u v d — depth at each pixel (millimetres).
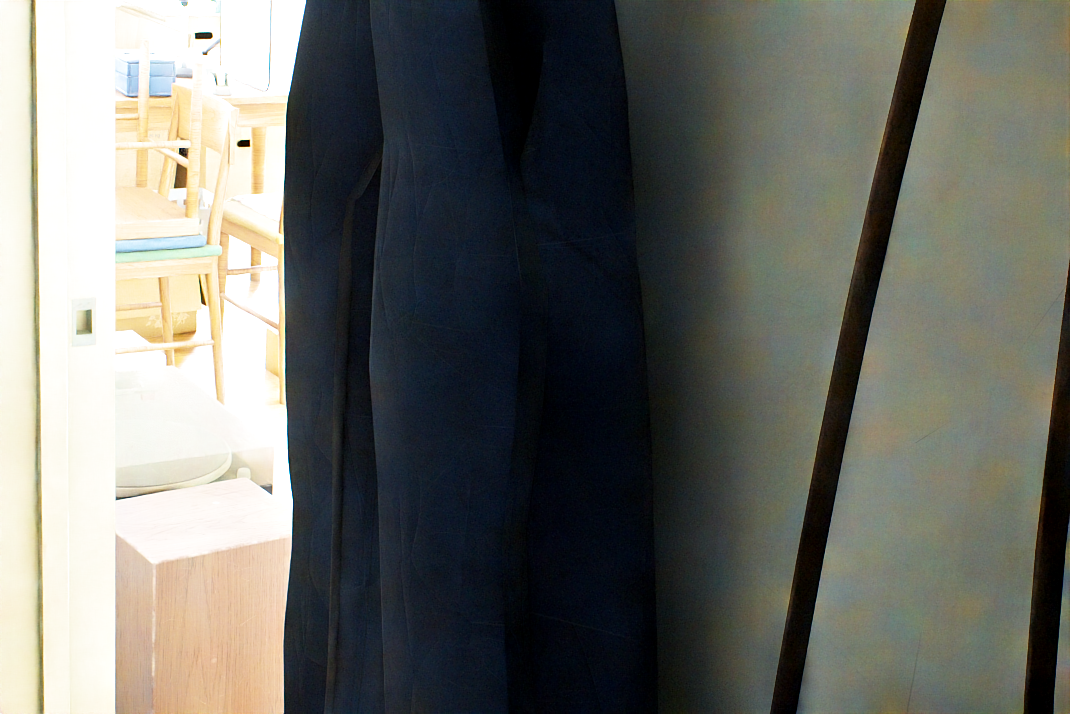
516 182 752
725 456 808
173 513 2560
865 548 735
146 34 7183
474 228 748
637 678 816
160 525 2517
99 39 1808
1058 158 630
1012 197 650
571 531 789
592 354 777
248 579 2495
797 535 771
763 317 776
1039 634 578
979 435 675
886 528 723
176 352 5289
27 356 1862
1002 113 650
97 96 1823
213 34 7305
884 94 700
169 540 2470
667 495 849
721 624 823
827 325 741
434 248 757
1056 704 656
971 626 688
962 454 683
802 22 736
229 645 2506
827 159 731
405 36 742
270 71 5098
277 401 4939
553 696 802
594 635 800
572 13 756
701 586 833
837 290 734
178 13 7224
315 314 871
